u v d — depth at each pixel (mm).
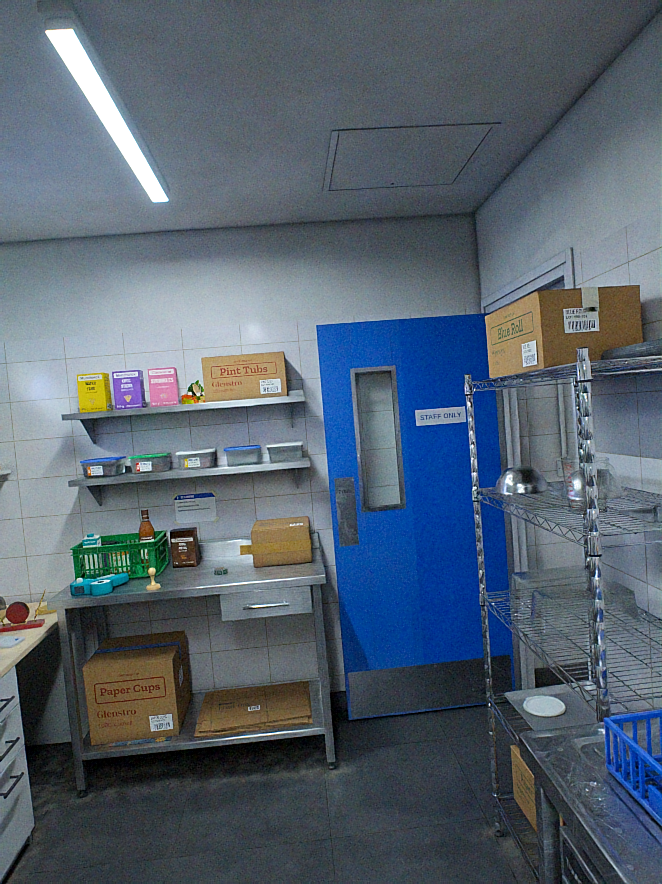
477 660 3237
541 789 1257
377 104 2022
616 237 1939
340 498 3151
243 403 2996
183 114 1982
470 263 3302
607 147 1941
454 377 3171
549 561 3398
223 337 3223
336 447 3141
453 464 3188
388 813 2440
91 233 3101
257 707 2957
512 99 2056
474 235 3298
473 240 3298
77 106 1872
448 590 3212
